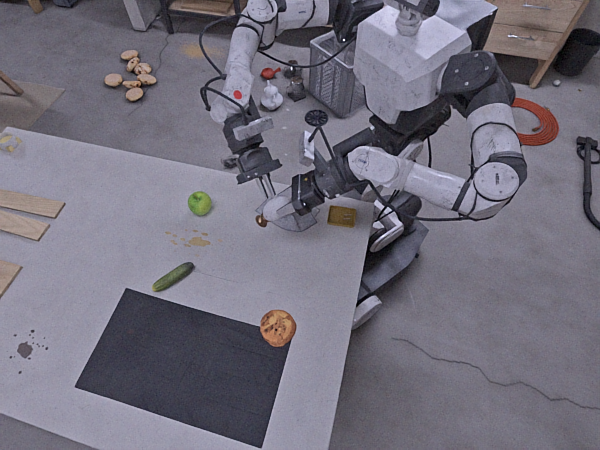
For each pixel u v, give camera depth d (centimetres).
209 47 315.6
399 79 91.5
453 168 239.3
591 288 193.5
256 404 93.2
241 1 316.4
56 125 266.1
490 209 74.5
